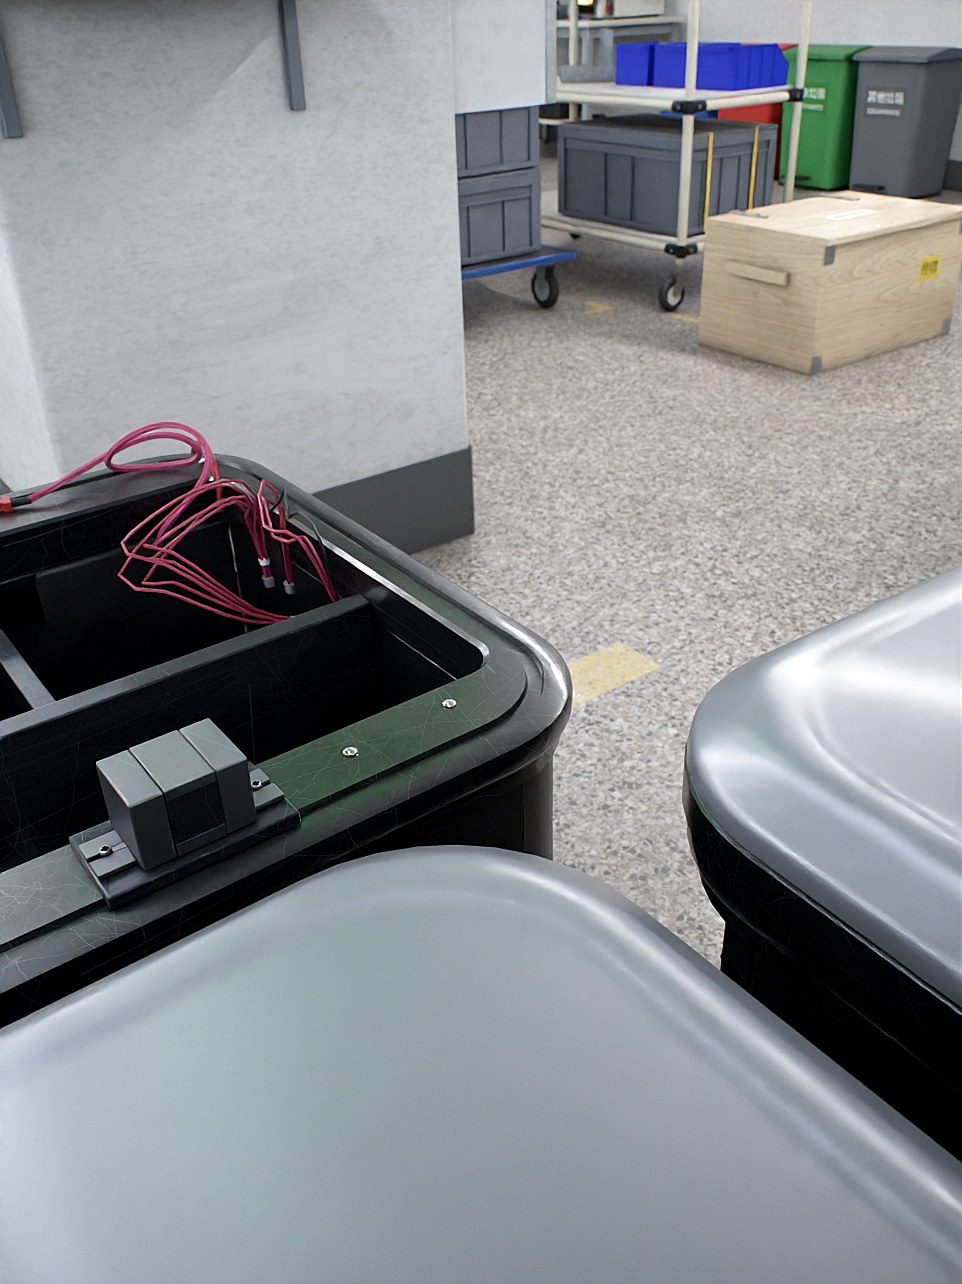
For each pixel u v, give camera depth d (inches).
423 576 31.30
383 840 23.20
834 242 105.83
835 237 106.14
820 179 206.61
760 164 137.81
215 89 59.38
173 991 15.26
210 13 57.73
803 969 19.42
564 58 273.09
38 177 55.99
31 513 36.05
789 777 19.12
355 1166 12.55
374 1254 11.63
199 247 62.24
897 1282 11.53
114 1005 15.03
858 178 200.14
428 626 29.85
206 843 21.20
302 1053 14.11
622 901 17.11
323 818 22.29
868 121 194.62
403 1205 12.11
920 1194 12.34
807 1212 12.21
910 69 185.12
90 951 19.47
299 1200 12.21
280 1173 12.52
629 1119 13.20
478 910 16.46
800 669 21.75
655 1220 12.04
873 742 19.65
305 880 17.57
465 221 126.48
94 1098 13.75
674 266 134.33
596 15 228.40
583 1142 12.88
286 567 36.02
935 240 115.89
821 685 21.36
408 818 22.99
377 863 17.42
